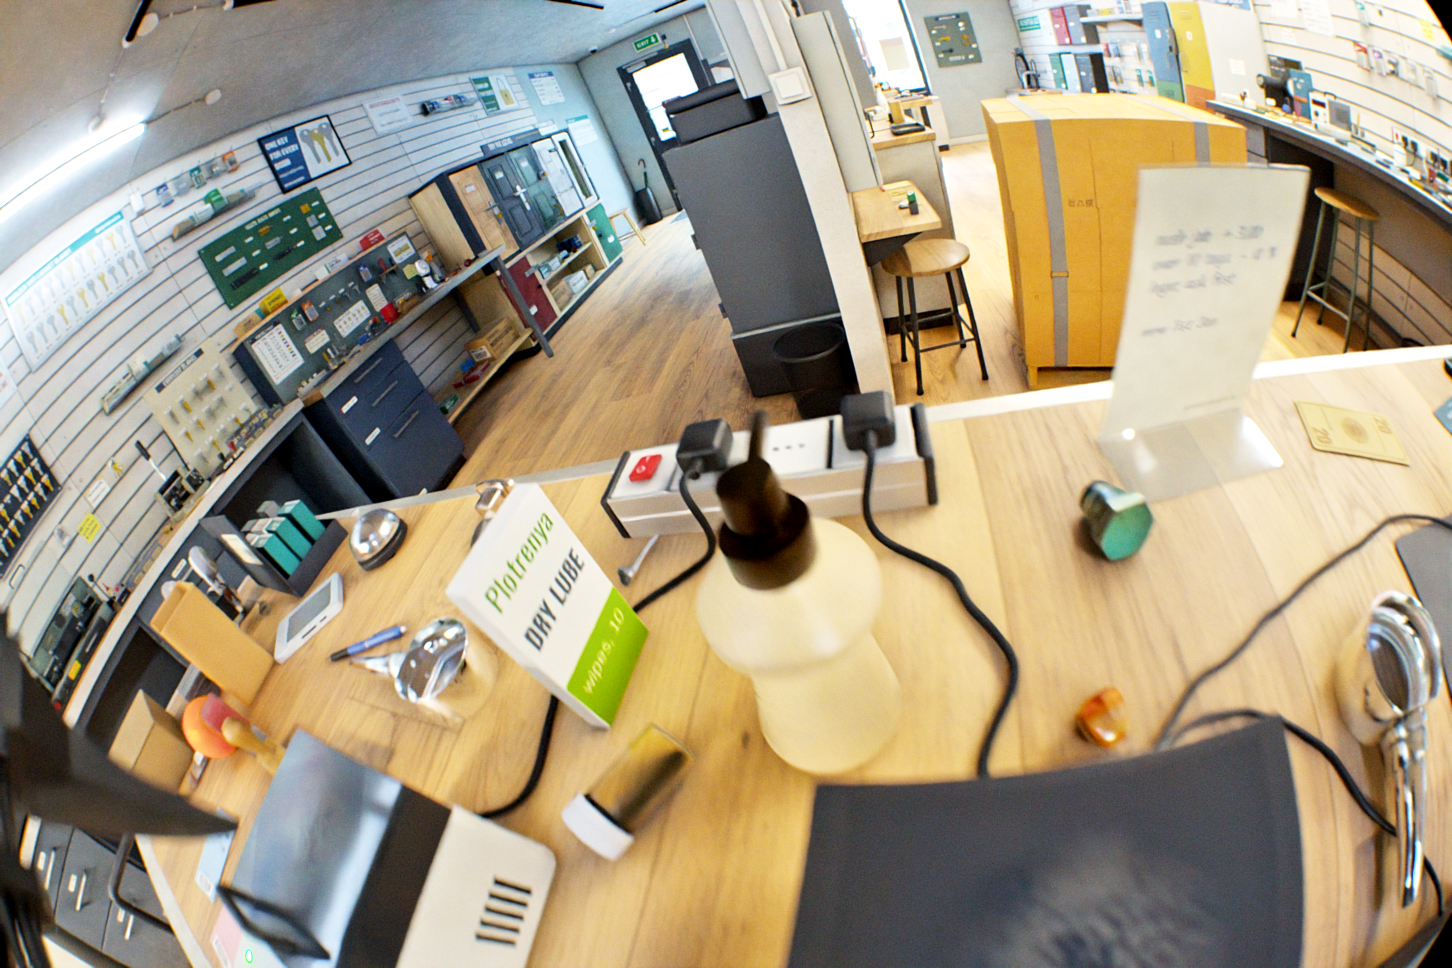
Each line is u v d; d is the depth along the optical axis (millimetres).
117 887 256
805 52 1009
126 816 53
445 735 334
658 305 3507
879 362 1530
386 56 2122
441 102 3085
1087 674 215
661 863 225
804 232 1621
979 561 295
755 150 1460
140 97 704
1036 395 380
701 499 382
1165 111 873
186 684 457
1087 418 340
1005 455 348
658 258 4624
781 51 984
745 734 270
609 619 311
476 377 2958
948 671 253
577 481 530
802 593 164
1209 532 229
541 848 230
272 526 585
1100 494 258
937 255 1509
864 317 1441
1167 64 1373
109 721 951
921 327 2076
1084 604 243
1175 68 1353
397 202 2852
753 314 1872
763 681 200
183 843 288
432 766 314
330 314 2247
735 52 1044
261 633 561
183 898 225
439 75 3081
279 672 472
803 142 1140
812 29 962
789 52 983
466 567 233
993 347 1818
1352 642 115
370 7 1432
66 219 788
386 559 553
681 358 2685
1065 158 1016
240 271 1830
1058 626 242
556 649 267
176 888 235
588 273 4534
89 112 487
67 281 890
